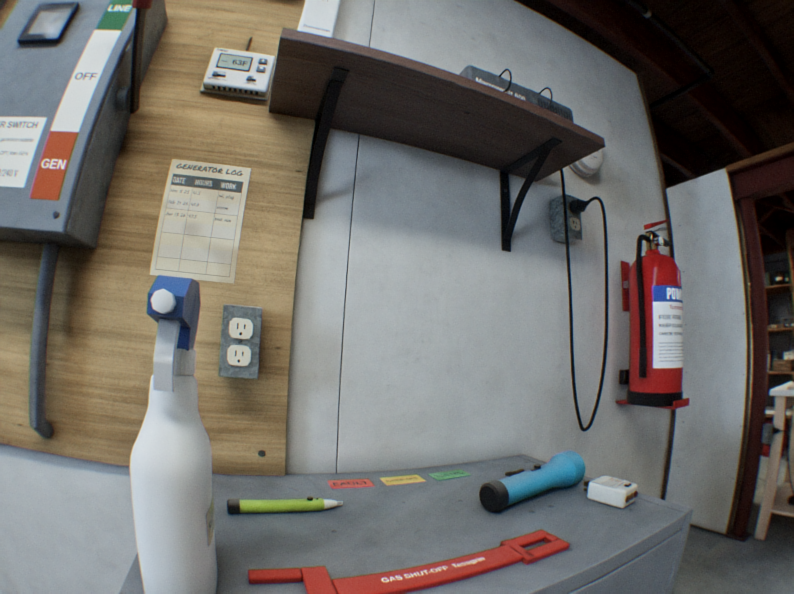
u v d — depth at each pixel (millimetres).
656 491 935
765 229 2420
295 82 539
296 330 618
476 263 761
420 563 329
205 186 569
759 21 857
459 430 704
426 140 712
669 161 1760
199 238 558
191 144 566
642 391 781
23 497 396
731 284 1632
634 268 853
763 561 995
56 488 426
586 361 850
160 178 542
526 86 898
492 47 875
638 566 326
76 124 389
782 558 948
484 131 660
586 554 321
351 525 411
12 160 348
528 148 703
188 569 207
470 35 853
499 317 767
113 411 475
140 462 211
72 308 468
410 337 690
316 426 609
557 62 973
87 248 480
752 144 1522
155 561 197
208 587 220
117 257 505
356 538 378
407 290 699
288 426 593
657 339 772
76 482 444
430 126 660
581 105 980
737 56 1089
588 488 480
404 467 655
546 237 844
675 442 1831
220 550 309
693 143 1870
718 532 1398
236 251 578
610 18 1014
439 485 568
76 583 401
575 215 819
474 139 693
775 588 781
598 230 922
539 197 852
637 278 814
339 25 717
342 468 615
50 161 372
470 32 855
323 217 657
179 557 204
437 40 809
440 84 535
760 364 1419
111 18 411
